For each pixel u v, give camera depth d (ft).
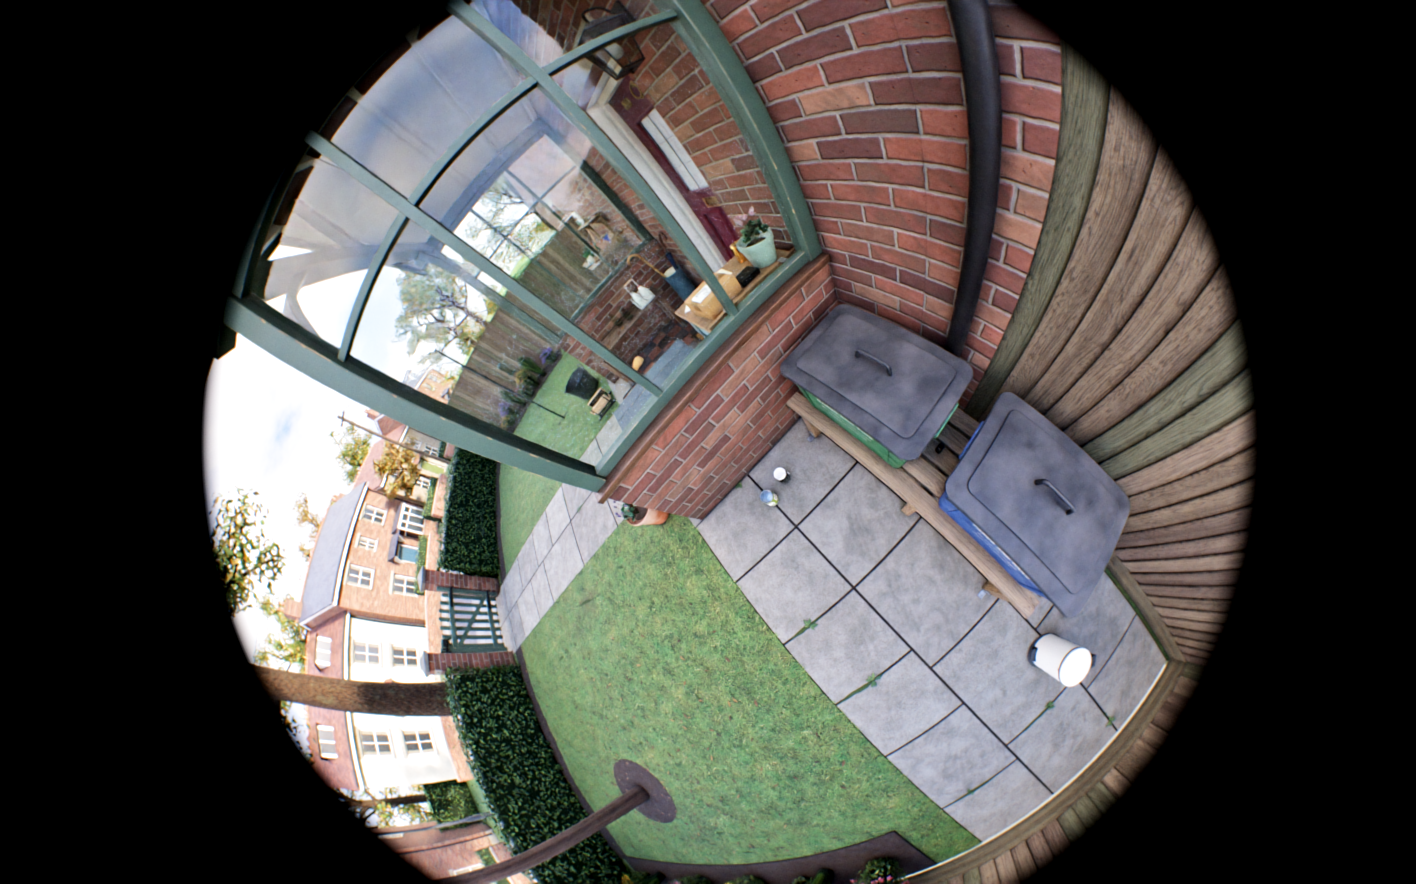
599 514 7.150
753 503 5.081
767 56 0.769
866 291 3.049
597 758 4.095
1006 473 1.610
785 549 4.473
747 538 4.879
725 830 2.151
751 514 5.018
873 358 2.471
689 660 4.418
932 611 2.944
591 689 5.126
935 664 2.571
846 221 2.241
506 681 5.938
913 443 2.168
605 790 3.482
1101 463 1.233
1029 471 1.486
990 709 1.708
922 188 1.271
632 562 5.971
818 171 1.832
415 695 3.557
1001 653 2.062
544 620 6.965
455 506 9.804
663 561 5.568
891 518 3.802
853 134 1.207
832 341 2.946
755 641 4.053
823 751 2.628
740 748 3.191
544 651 6.497
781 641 3.863
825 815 1.837
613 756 3.983
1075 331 0.986
